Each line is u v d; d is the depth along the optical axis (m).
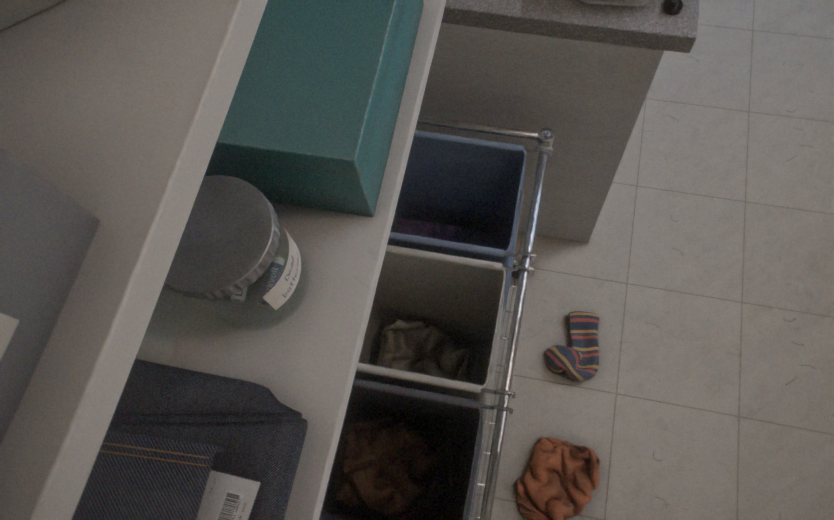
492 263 1.112
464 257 1.121
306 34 0.521
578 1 1.113
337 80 0.504
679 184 1.984
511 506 1.666
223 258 0.453
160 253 0.228
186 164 0.235
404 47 0.606
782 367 1.774
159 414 0.504
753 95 2.090
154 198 0.225
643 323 1.829
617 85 1.225
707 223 1.934
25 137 0.236
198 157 0.242
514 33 1.145
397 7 0.540
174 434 0.492
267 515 0.456
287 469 0.471
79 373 0.204
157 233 0.224
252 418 0.493
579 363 1.780
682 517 1.646
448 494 1.293
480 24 1.140
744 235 1.917
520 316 1.072
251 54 0.516
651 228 1.934
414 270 1.216
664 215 1.948
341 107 0.495
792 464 1.685
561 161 1.516
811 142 2.022
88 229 0.217
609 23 1.094
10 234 0.186
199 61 0.246
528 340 1.821
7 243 0.186
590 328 1.803
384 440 1.271
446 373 1.493
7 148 0.234
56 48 0.250
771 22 2.190
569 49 1.157
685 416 1.734
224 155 0.506
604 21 1.096
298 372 0.533
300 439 0.486
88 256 0.218
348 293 0.557
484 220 1.528
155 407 0.506
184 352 0.542
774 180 1.979
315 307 0.553
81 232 0.214
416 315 1.520
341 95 0.499
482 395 1.100
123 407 0.507
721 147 2.025
